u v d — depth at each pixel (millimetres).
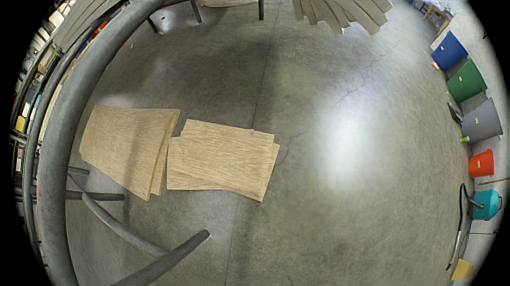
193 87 748
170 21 1051
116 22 78
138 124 661
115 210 559
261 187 553
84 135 673
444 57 718
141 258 488
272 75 750
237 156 587
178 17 1061
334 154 627
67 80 51
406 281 366
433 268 329
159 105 728
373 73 766
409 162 595
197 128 625
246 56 799
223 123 680
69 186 582
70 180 319
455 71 695
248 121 679
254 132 613
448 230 404
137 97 761
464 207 412
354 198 568
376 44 875
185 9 1120
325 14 357
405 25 1166
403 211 523
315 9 432
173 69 804
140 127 655
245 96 717
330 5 319
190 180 576
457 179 511
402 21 1210
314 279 469
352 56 806
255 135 609
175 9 1163
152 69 826
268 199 585
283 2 1051
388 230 505
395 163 600
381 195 561
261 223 558
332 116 678
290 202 578
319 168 612
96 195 387
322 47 823
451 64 671
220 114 693
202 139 611
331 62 781
